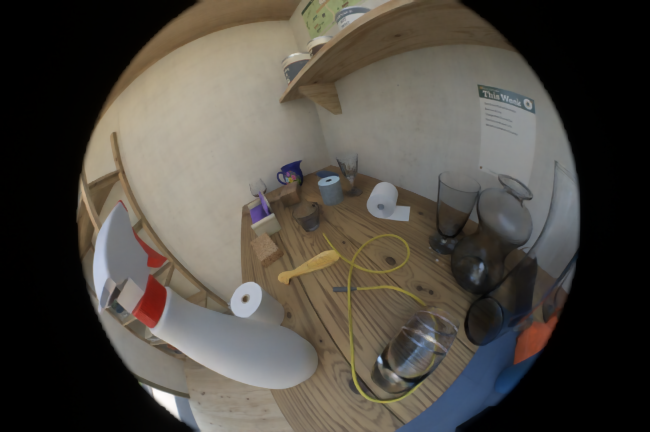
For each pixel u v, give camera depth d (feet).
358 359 0.492
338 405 0.282
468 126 0.626
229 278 2.917
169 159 1.370
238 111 1.730
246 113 1.818
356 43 0.529
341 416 0.218
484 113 0.437
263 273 1.105
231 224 2.508
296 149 2.553
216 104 1.460
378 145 1.650
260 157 2.299
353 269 0.966
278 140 2.318
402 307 0.660
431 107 0.814
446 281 0.668
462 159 0.826
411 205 1.344
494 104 0.315
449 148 0.891
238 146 2.017
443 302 0.579
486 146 0.566
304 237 1.362
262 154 2.293
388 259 0.950
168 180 1.493
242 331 0.260
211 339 0.166
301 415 0.229
